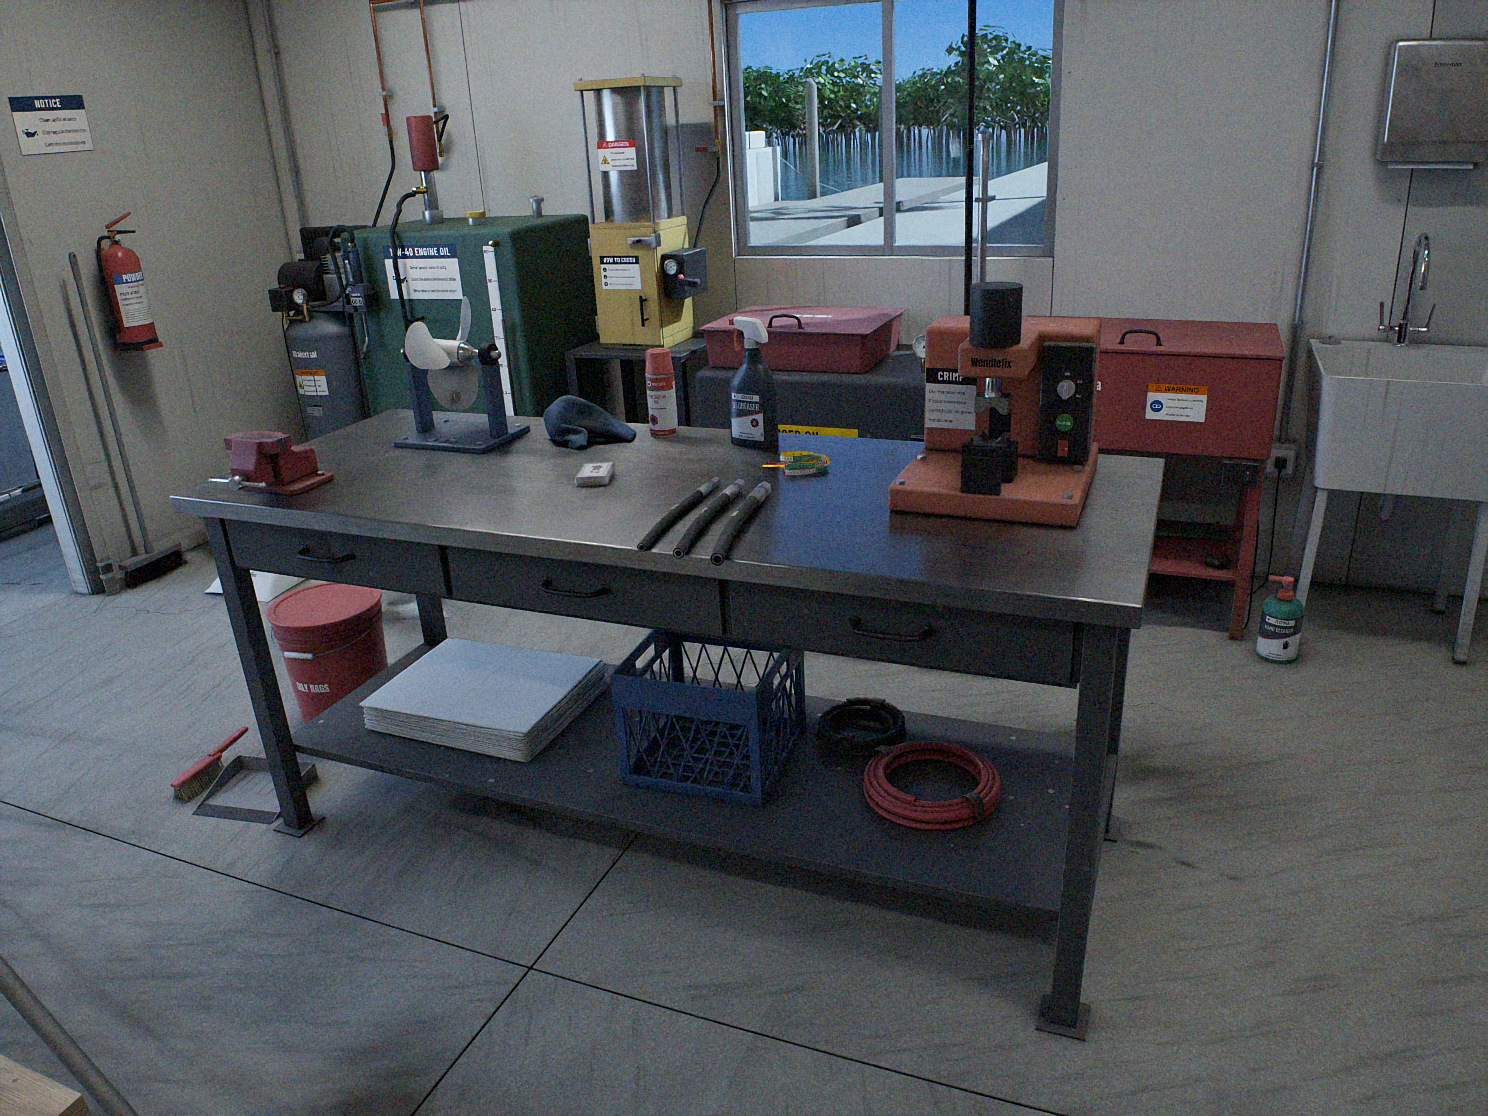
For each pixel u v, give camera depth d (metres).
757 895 2.344
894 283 3.876
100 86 3.902
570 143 4.147
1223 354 3.021
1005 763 2.377
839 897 2.325
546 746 2.534
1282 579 3.134
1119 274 3.573
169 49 4.154
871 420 3.445
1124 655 2.293
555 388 4.070
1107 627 1.631
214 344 4.539
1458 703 2.914
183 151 4.278
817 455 2.242
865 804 2.262
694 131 3.942
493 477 2.278
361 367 4.486
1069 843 1.800
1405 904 2.193
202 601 4.009
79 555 4.056
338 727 2.655
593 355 3.896
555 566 1.996
